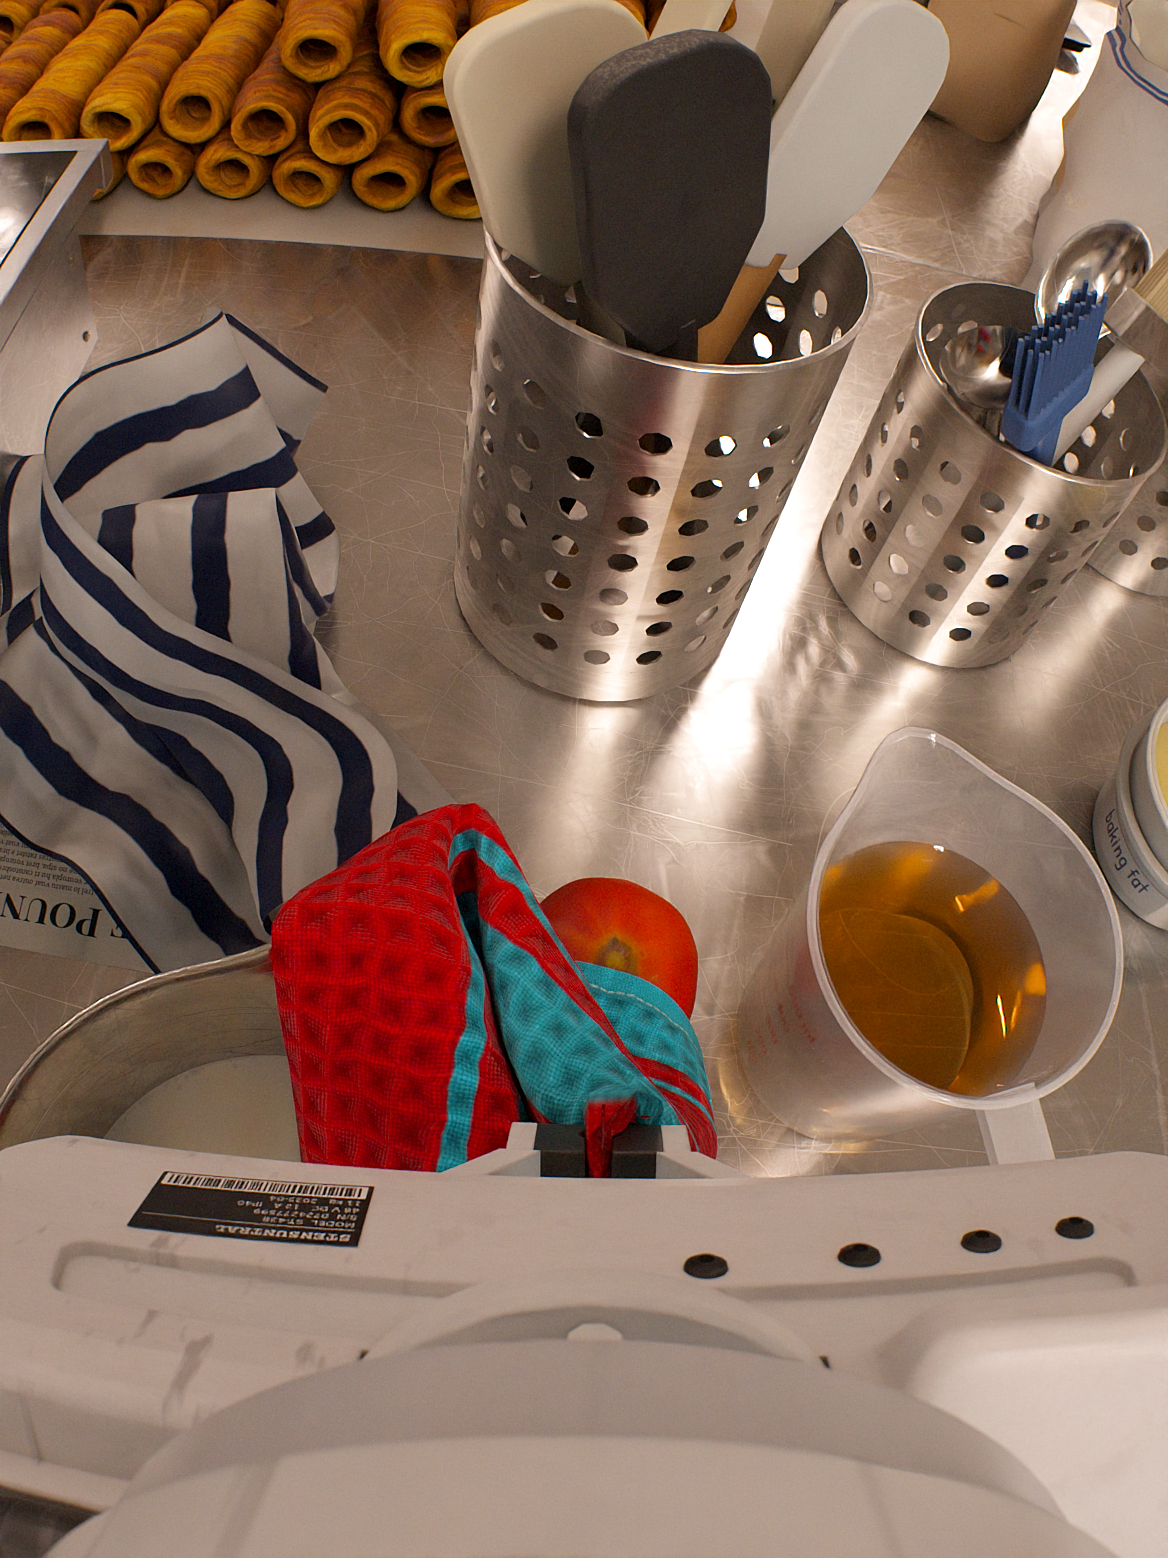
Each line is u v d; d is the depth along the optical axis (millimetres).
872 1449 63
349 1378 71
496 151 262
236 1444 66
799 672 475
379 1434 63
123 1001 234
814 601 495
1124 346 407
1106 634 516
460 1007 238
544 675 442
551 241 303
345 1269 135
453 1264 139
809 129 289
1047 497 387
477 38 230
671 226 265
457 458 504
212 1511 52
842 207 329
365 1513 50
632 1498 51
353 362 525
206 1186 156
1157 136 497
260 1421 68
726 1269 138
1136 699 500
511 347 323
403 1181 165
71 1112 247
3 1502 89
